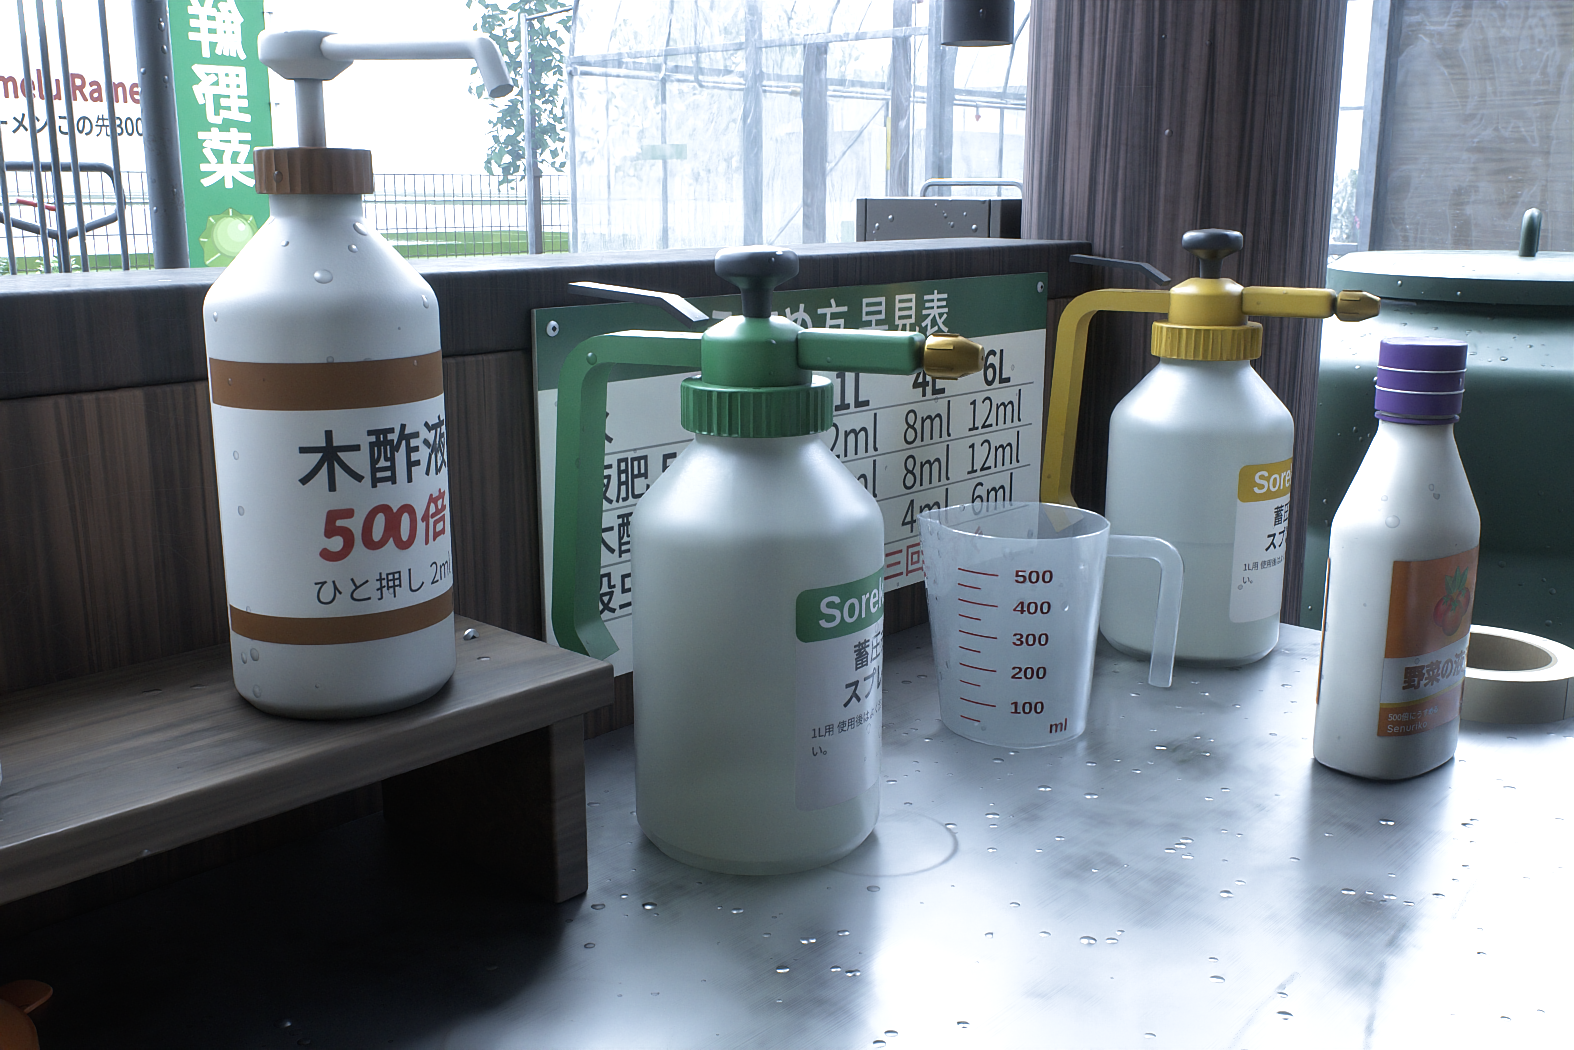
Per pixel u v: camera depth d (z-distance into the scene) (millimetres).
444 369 703
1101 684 889
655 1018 531
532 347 737
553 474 755
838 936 590
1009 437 1058
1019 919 604
